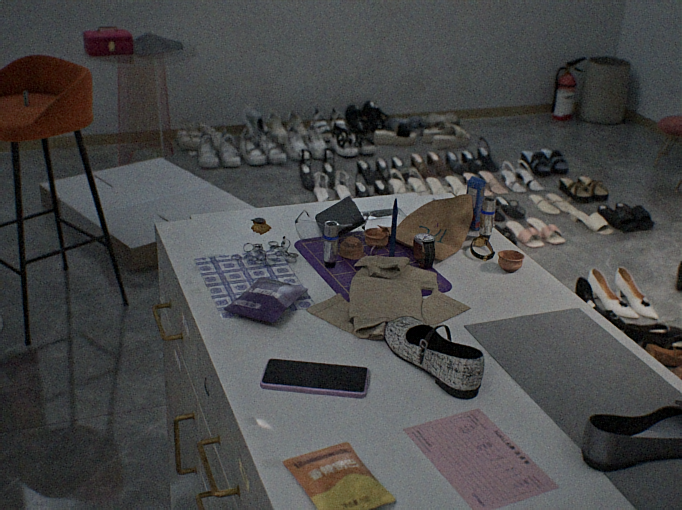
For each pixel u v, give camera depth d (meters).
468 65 5.600
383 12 5.256
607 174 4.905
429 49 5.461
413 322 1.460
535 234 4.058
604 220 4.182
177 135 5.069
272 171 4.737
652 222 4.206
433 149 5.174
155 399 2.826
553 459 1.212
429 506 1.117
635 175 4.908
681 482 1.174
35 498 2.394
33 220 4.040
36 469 2.501
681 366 3.049
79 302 3.373
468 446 1.229
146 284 3.525
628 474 1.184
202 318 1.519
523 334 1.507
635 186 4.751
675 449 1.206
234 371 1.375
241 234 1.837
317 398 1.319
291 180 4.628
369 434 1.245
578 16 5.722
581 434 1.260
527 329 1.523
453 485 1.154
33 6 4.589
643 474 1.186
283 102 5.281
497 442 1.240
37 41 4.667
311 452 1.187
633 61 5.789
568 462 1.207
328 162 4.900
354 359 1.420
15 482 2.449
